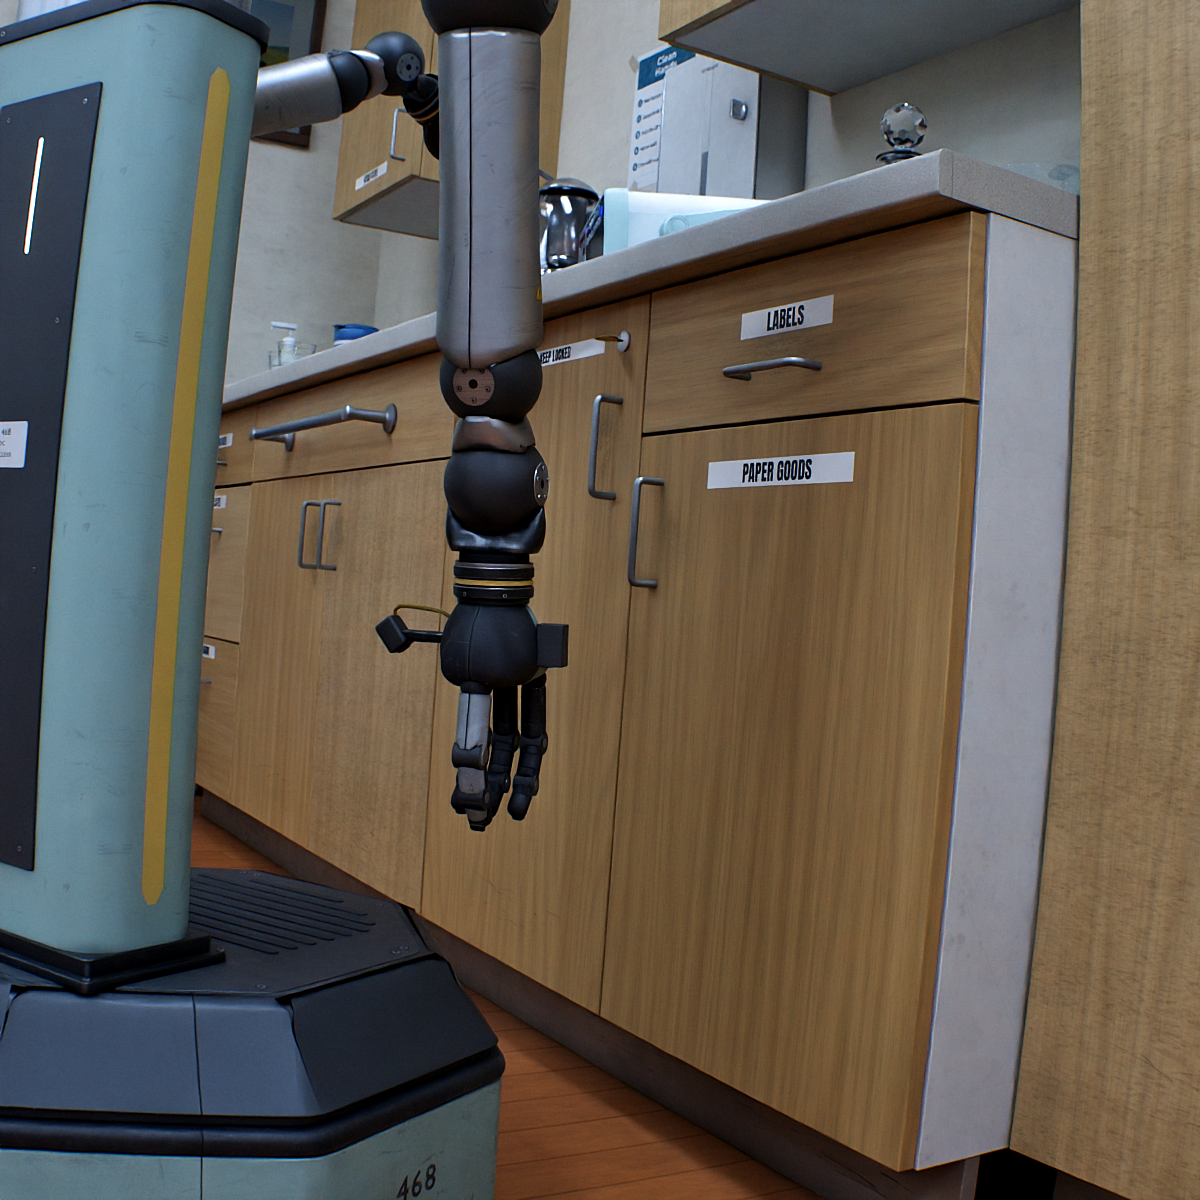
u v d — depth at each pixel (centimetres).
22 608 92.6
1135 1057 100.9
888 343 114.5
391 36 158.5
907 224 114.0
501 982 179.7
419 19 283.2
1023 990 111.6
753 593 127.9
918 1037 105.8
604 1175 126.3
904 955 107.3
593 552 152.8
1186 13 103.1
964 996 108.0
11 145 96.8
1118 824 105.0
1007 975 110.5
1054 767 111.1
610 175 276.2
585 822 150.1
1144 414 105.8
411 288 359.6
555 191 184.8
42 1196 81.5
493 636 101.5
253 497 261.6
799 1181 126.3
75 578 90.5
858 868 112.9
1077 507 111.1
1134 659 105.1
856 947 112.2
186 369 94.1
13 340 94.9
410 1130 95.1
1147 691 103.7
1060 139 176.0
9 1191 80.9
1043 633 111.5
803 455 123.1
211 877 125.5
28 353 93.9
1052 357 111.6
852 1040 111.5
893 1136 106.2
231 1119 85.8
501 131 96.4
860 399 117.1
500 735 108.4
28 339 94.0
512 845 163.8
